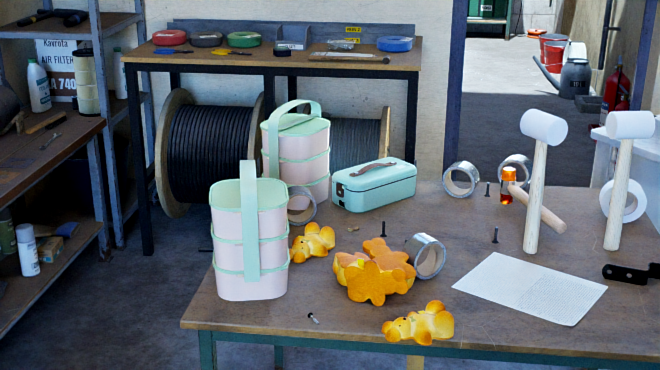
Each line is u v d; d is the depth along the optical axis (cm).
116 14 367.8
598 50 617.5
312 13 366.1
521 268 180.3
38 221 342.5
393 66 306.4
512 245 191.6
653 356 148.4
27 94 370.2
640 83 374.7
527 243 186.7
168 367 275.2
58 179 369.9
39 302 316.7
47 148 294.9
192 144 342.7
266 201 161.9
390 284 161.7
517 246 191.0
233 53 322.3
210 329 159.1
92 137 326.0
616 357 149.5
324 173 214.4
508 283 173.7
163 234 376.2
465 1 378.8
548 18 836.0
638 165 247.4
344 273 165.1
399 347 157.8
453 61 382.2
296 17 367.8
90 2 318.0
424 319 153.4
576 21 712.3
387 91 375.7
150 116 390.4
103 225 342.5
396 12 361.0
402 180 214.8
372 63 308.5
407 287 160.8
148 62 318.8
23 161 281.6
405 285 160.8
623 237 195.8
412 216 207.7
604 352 149.5
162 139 336.9
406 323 152.3
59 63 362.0
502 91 621.9
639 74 373.2
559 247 190.6
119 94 372.2
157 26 378.1
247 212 157.0
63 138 306.0
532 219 183.9
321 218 206.4
